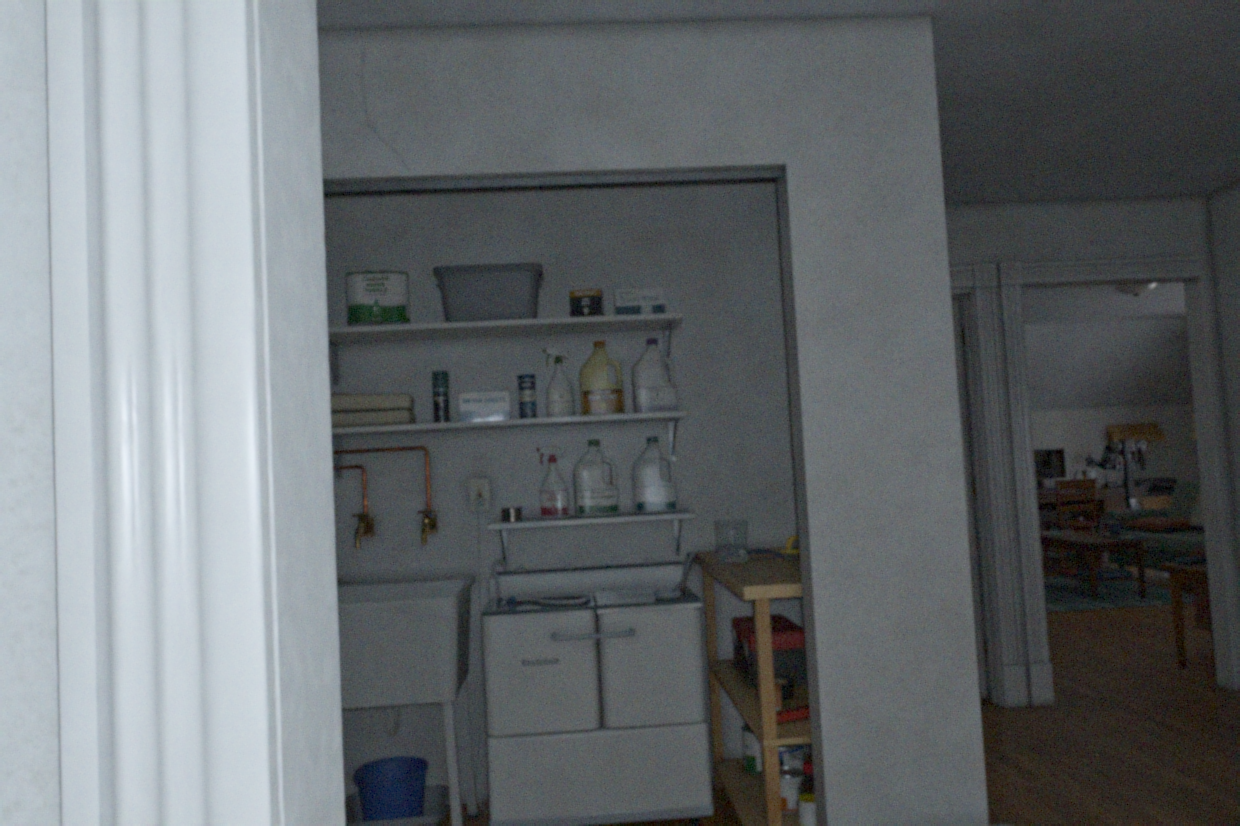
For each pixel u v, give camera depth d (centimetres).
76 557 46.7
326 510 59.9
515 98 254.4
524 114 254.3
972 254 467.7
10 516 48.5
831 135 259.1
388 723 328.2
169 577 47.1
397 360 369.6
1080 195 464.2
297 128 57.5
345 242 371.1
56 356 47.4
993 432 461.8
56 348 47.5
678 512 351.0
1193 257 472.6
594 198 377.9
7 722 47.9
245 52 49.0
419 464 367.8
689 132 256.7
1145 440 1036.7
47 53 48.3
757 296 379.6
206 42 48.6
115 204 48.0
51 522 48.6
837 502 253.3
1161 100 338.3
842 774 249.3
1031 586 458.5
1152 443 1048.8
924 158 260.2
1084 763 370.2
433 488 367.6
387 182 255.6
